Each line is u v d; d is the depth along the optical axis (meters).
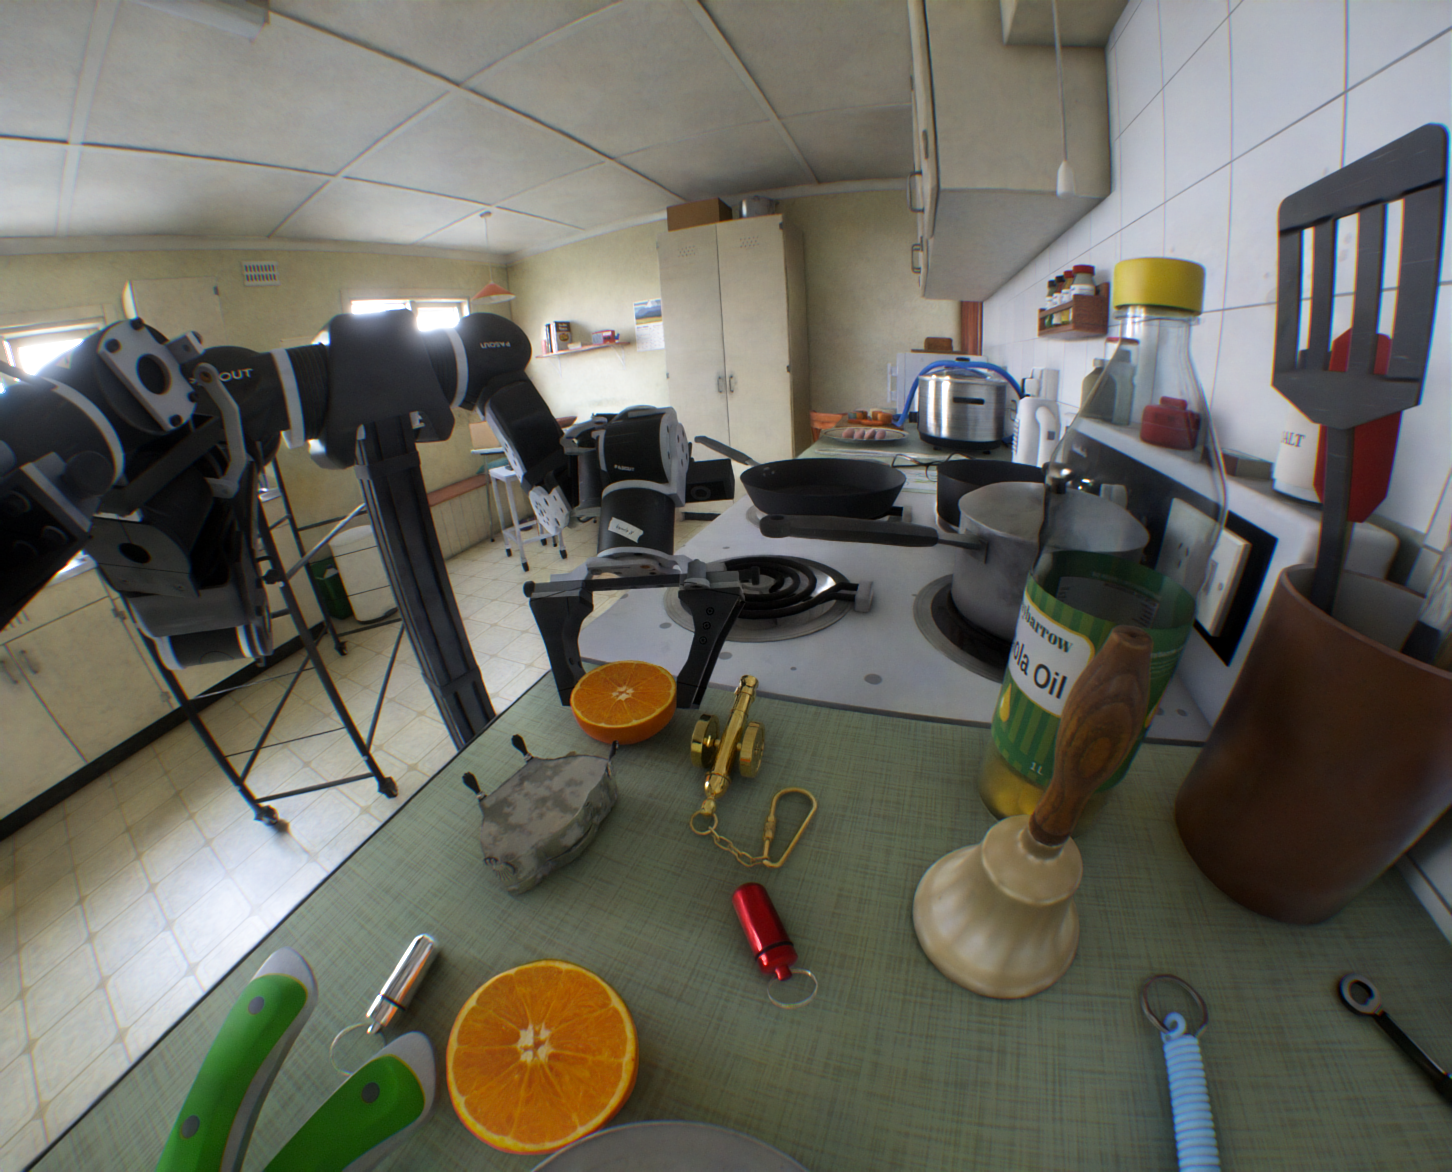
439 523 3.207
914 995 0.154
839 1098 0.121
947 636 0.443
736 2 0.979
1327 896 0.112
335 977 0.151
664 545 0.340
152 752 1.336
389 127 1.318
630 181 2.489
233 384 0.289
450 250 3.135
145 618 0.189
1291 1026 0.092
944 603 0.479
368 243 2.476
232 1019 0.096
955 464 0.705
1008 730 0.216
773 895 0.208
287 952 0.128
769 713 0.336
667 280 2.899
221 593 0.216
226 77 0.721
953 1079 0.120
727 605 0.319
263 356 0.316
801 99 1.608
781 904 0.203
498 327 0.518
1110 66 0.416
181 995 0.597
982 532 0.359
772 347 2.881
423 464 3.415
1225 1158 0.067
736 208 2.995
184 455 0.169
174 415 0.141
